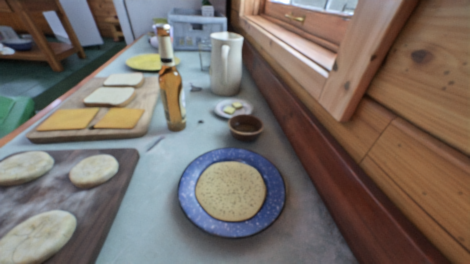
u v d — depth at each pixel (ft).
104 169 1.002
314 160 1.124
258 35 2.144
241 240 0.871
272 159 1.315
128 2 3.995
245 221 0.896
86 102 1.547
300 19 1.879
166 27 1.047
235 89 2.021
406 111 0.658
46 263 0.716
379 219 0.710
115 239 0.841
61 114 1.439
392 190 0.720
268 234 0.901
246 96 2.073
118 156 1.155
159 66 2.610
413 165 0.645
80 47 10.796
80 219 0.842
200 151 1.329
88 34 11.947
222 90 1.979
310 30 1.774
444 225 0.579
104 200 0.919
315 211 1.015
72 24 11.201
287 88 1.516
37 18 12.902
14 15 12.702
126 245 0.825
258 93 2.157
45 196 0.921
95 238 0.785
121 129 1.367
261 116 1.760
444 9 0.562
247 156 1.242
